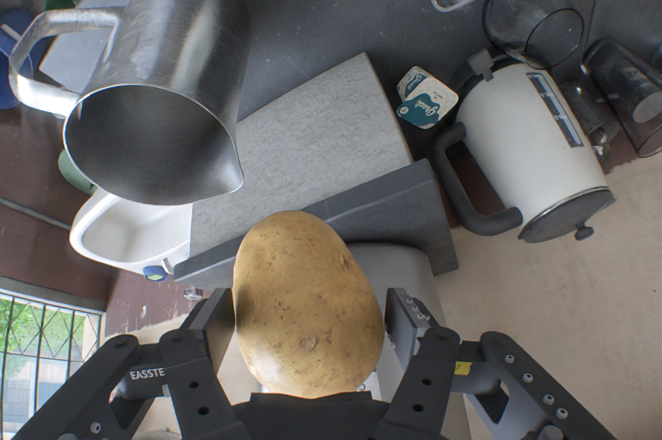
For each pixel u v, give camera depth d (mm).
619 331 300
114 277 994
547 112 268
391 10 262
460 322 421
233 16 189
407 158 232
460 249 460
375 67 327
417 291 262
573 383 311
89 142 159
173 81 125
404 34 289
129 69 118
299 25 267
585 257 357
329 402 65
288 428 56
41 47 697
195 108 259
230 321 124
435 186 209
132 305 864
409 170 213
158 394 80
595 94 383
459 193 324
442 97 317
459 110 360
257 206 294
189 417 50
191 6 157
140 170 201
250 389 552
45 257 792
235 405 62
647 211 322
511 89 291
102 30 218
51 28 135
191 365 66
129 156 197
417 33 289
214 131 233
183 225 670
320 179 267
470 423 360
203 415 51
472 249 450
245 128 355
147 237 724
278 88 335
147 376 77
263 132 333
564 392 58
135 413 72
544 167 262
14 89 109
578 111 334
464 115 351
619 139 372
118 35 137
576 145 249
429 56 318
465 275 442
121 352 73
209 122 244
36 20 117
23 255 720
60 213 886
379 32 285
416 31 286
